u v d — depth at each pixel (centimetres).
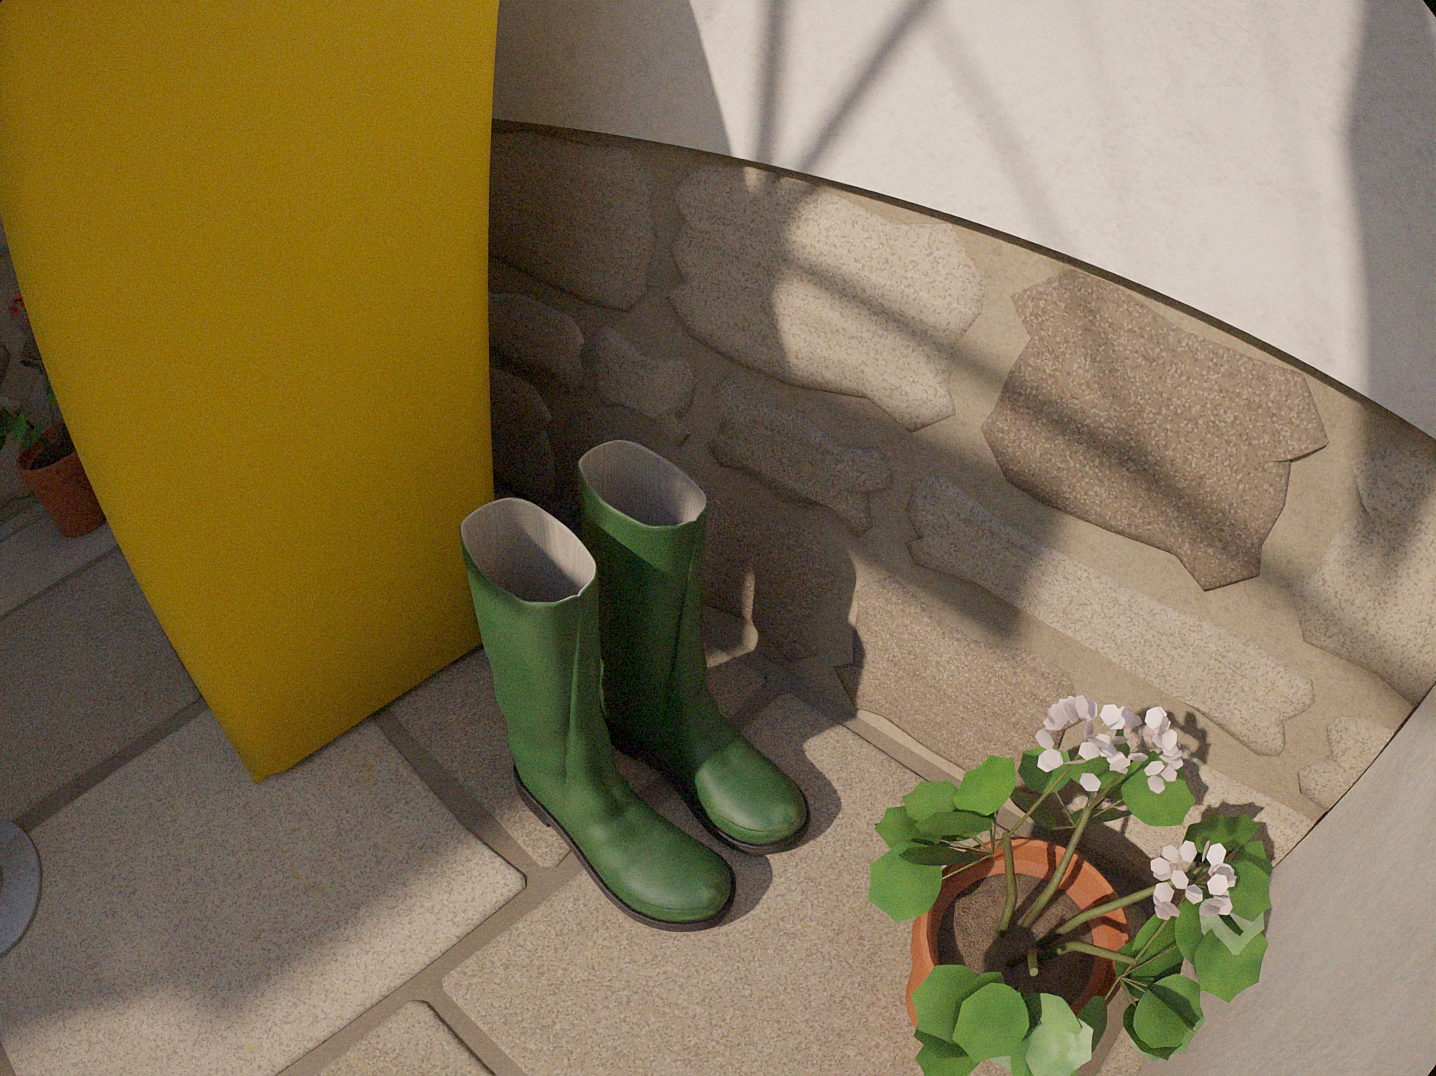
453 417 78.7
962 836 60.3
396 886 73.6
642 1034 63.9
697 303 82.2
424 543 84.0
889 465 76.9
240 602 66.8
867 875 79.2
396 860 76.1
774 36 59.7
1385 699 48.3
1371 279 37.0
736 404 85.4
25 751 75.9
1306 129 35.5
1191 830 54.7
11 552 106.9
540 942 70.8
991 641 77.8
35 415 114.2
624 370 94.8
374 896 72.2
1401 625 44.8
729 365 85.0
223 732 85.7
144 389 49.5
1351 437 44.0
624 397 97.1
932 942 58.6
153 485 53.9
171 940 62.3
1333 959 36.4
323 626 77.2
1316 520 48.7
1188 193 44.3
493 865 77.3
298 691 78.0
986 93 50.8
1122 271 50.9
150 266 45.1
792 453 82.8
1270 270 42.6
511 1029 62.9
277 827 76.7
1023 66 47.7
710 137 69.9
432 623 91.2
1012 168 52.8
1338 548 47.8
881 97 56.8
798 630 96.7
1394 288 35.9
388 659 87.7
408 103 55.4
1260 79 36.0
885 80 55.7
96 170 37.4
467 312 73.1
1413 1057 20.0
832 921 74.7
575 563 66.1
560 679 64.2
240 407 58.0
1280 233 40.7
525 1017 64.1
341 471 70.3
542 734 69.2
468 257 69.7
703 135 70.3
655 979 68.7
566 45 75.1
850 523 82.3
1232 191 41.9
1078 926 58.9
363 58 49.7
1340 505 46.7
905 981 69.1
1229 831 51.8
